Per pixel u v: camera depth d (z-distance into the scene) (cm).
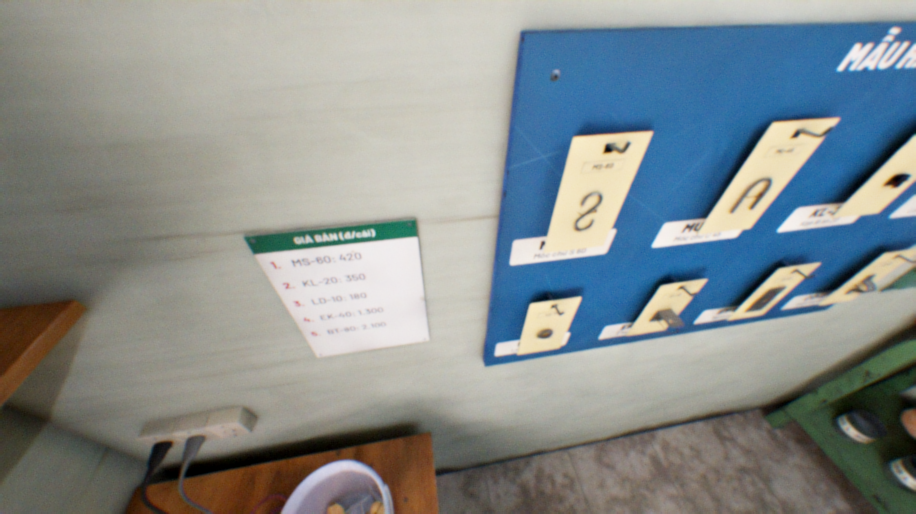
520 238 43.7
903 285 78.1
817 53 32.8
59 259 35.8
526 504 127.7
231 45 25.6
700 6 29.6
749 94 34.7
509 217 40.7
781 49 31.8
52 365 47.4
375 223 39.5
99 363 48.9
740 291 65.3
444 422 92.7
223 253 39.1
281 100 28.9
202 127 29.3
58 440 58.7
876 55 34.1
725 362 99.8
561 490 131.1
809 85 35.2
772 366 111.4
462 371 72.3
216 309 45.4
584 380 89.3
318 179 34.7
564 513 125.6
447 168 36.5
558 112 32.3
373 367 64.2
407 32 27.0
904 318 100.9
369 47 27.3
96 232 34.4
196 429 62.4
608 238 46.9
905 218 57.3
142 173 31.1
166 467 80.1
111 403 56.8
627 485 132.4
